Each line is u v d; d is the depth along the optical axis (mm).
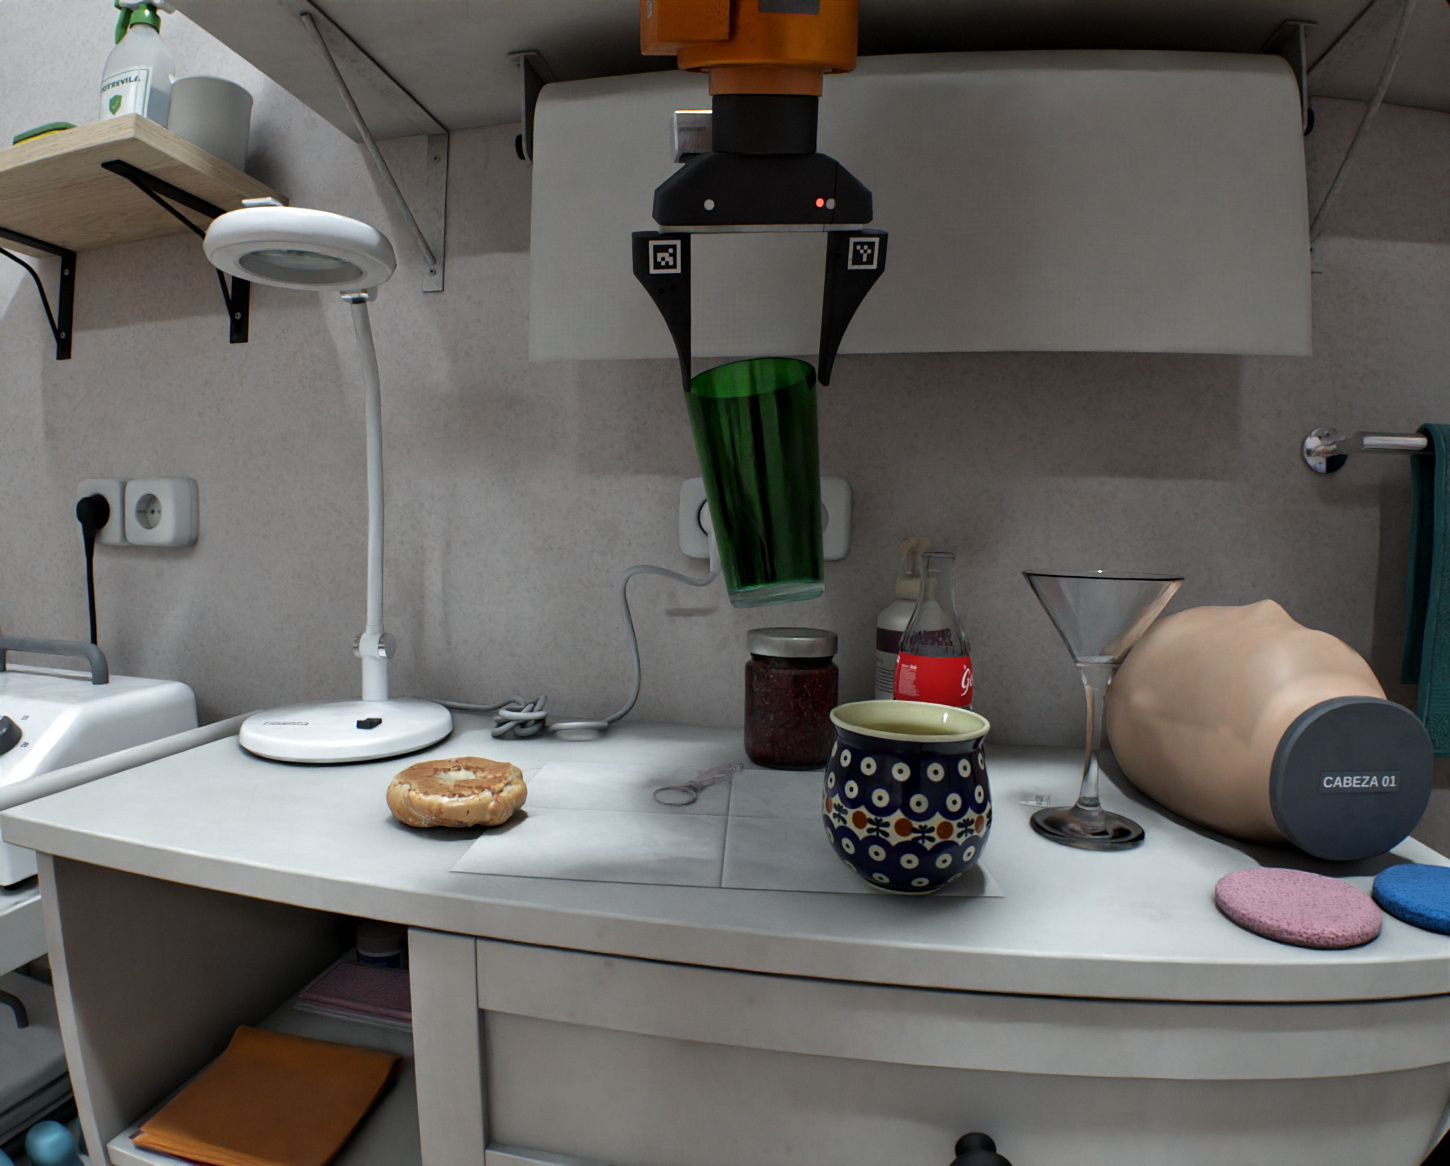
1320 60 587
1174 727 504
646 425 782
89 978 508
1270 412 673
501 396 809
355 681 855
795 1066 385
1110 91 547
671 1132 399
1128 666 580
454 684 833
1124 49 621
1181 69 540
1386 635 660
